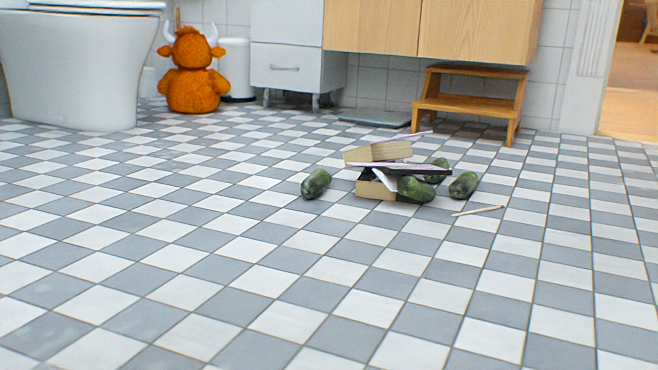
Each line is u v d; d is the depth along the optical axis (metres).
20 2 2.006
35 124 2.116
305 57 2.457
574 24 2.289
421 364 0.798
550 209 1.455
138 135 2.021
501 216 1.389
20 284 0.963
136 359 0.780
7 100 2.226
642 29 11.017
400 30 2.124
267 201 1.416
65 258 1.065
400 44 2.138
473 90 2.520
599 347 0.860
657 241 1.279
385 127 2.344
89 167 1.625
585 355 0.838
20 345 0.798
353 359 0.802
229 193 1.462
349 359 0.802
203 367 0.770
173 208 1.341
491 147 2.086
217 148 1.895
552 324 0.917
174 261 1.073
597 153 2.071
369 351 0.823
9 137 1.914
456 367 0.795
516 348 0.847
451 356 0.820
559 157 1.987
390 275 1.058
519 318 0.930
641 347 0.865
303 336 0.852
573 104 2.350
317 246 1.168
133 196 1.408
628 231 1.331
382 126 2.333
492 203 1.479
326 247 1.166
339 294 0.980
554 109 2.406
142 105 2.574
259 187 1.520
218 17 2.944
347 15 2.191
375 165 1.419
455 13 2.028
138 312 0.895
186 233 1.202
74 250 1.099
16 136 1.931
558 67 2.356
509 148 2.083
